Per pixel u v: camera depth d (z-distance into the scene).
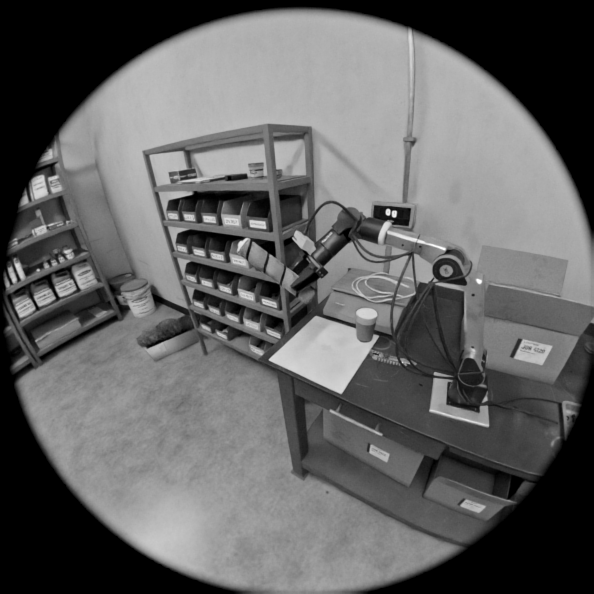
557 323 0.603
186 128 1.570
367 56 0.881
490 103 0.748
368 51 0.869
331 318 1.085
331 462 1.211
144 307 2.803
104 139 2.198
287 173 1.338
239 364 2.121
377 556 0.981
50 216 2.286
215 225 1.382
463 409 0.656
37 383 1.962
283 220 1.248
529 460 0.514
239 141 1.361
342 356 0.879
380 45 0.834
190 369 2.099
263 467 1.392
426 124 0.903
